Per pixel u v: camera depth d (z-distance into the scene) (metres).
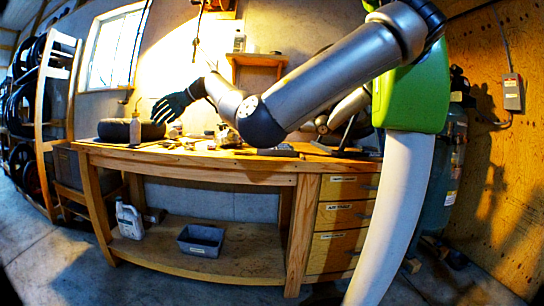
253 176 0.786
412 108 0.345
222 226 1.310
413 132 0.385
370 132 1.025
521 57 0.373
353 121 0.864
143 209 1.275
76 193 0.851
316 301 0.792
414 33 0.201
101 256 0.779
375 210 0.483
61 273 0.380
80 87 1.166
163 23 1.188
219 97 0.385
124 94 1.223
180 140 1.056
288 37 1.301
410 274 0.908
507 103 0.592
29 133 0.717
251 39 1.280
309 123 0.833
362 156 0.887
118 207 0.873
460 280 0.628
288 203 1.335
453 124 0.762
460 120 0.858
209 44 1.255
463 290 0.521
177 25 1.206
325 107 0.284
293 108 0.271
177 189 1.352
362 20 1.330
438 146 0.954
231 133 0.905
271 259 0.988
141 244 0.879
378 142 0.894
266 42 1.292
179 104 0.561
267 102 0.277
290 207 1.340
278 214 1.372
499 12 0.430
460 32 0.998
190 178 0.763
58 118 1.126
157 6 1.156
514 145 0.570
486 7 0.555
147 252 0.828
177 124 1.200
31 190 0.689
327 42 1.330
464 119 0.855
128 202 1.297
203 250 0.907
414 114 0.349
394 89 0.349
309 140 1.400
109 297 0.495
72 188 0.873
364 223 0.817
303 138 1.395
